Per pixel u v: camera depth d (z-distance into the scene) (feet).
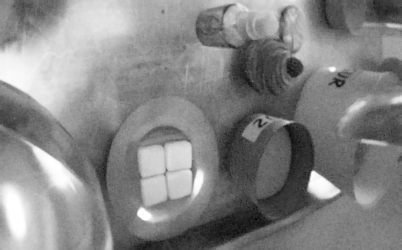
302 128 1.077
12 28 0.760
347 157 1.043
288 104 1.332
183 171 1.068
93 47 0.895
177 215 1.121
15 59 0.783
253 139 1.072
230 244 1.111
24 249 0.305
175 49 1.028
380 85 1.227
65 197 0.302
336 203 1.462
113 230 1.046
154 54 0.996
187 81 1.074
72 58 0.870
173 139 1.071
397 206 1.351
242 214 1.280
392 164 1.238
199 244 1.100
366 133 0.309
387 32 1.675
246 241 1.149
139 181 1.039
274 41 1.085
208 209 1.230
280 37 1.211
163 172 1.020
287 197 1.187
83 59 0.888
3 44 0.755
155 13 0.969
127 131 0.958
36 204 0.309
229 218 1.257
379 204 1.397
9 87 0.173
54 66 0.847
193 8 1.029
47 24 0.812
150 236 1.068
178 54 1.037
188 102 1.035
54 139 0.177
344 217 1.335
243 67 1.169
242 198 1.307
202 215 1.221
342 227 1.263
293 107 1.351
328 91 1.189
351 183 1.056
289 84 1.028
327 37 1.383
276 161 1.172
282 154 1.179
